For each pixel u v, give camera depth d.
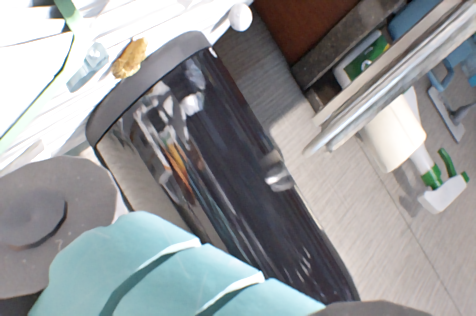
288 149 1.130
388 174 1.312
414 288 1.209
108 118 0.578
